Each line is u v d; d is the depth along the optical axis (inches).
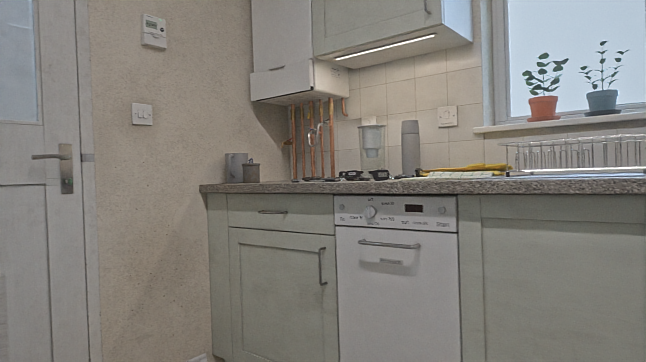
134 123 66.39
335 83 79.90
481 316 46.32
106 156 63.26
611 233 38.87
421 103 74.19
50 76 57.61
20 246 54.87
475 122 68.38
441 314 49.24
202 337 75.86
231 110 82.01
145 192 67.96
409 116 75.72
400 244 50.62
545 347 42.65
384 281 53.95
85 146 60.97
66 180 58.63
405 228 51.68
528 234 43.32
